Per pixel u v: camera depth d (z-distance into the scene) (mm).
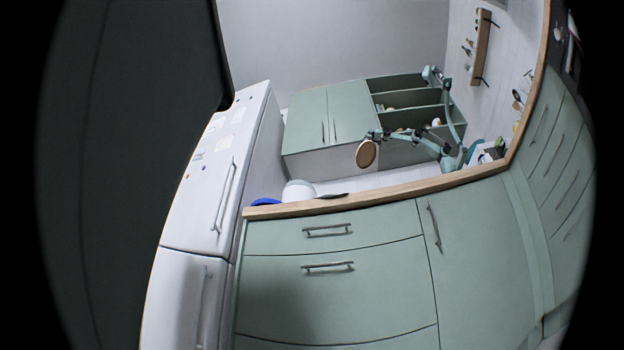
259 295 636
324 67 2015
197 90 290
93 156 78
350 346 474
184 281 614
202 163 1036
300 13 1621
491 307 344
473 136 1418
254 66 1989
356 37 1769
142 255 153
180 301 560
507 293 327
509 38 619
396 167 1475
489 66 988
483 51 981
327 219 756
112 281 88
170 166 228
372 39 1766
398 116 1430
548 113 228
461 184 660
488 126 1166
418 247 590
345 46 1843
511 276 349
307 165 1474
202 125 323
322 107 1615
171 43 193
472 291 419
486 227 512
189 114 273
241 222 843
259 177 1101
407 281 539
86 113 63
